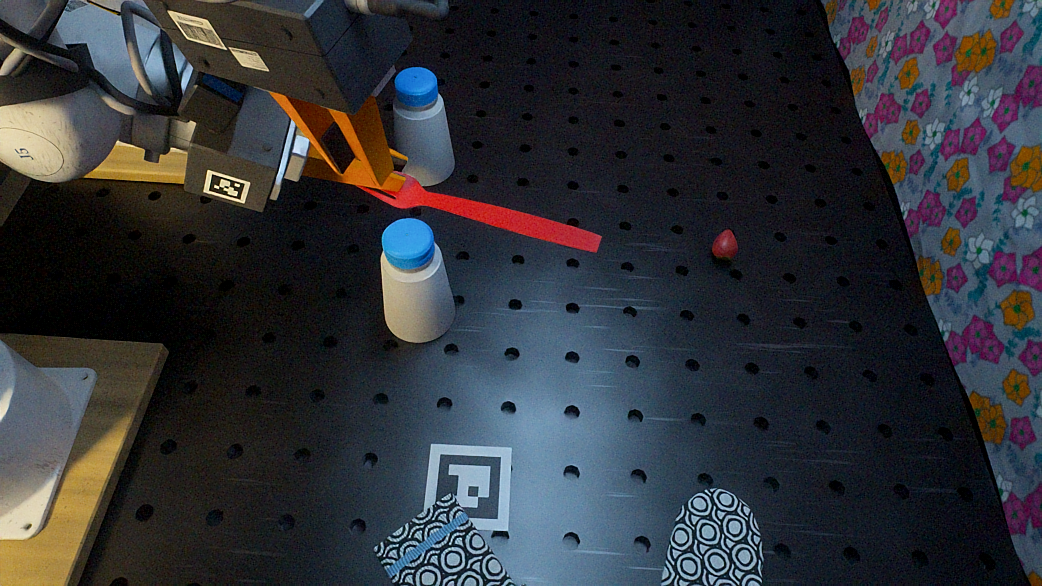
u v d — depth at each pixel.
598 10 0.824
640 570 0.445
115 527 0.444
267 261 0.578
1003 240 0.500
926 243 0.600
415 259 0.460
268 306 0.551
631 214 0.630
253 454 0.478
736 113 0.723
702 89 0.744
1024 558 0.455
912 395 0.532
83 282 0.556
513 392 0.517
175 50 0.400
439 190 0.636
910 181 0.639
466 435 0.495
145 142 0.409
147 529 0.445
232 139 0.405
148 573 0.429
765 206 0.644
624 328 0.556
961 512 0.478
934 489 0.487
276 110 0.431
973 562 0.458
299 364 0.522
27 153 0.349
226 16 0.267
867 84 0.719
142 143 0.410
